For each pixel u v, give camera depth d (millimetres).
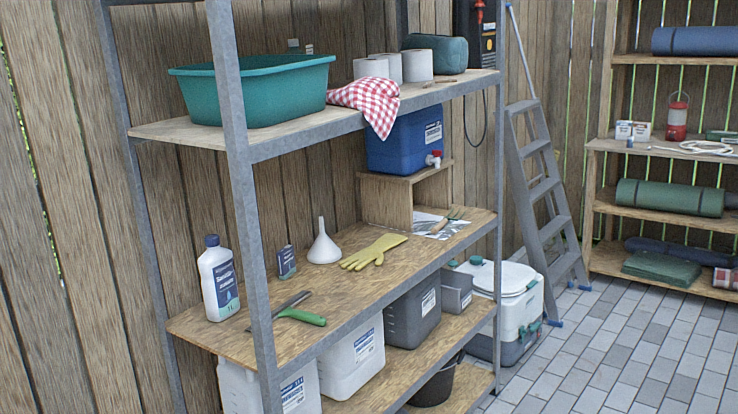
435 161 2216
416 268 1917
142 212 1578
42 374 1483
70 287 1504
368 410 1877
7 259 1375
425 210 2428
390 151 2159
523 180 3016
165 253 1716
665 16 3359
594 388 2628
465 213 2368
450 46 2060
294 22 1983
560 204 3388
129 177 1525
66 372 1532
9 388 1422
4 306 1384
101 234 1549
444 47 2072
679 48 3147
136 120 1578
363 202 2307
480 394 2478
